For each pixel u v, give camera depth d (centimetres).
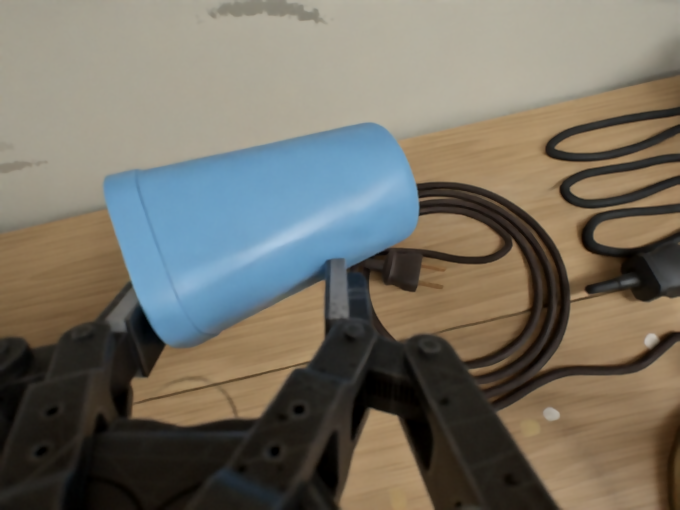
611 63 30.2
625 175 28.3
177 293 11.8
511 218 27.3
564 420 22.6
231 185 12.7
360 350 9.5
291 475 6.2
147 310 11.5
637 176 28.2
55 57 20.9
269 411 7.3
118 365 10.6
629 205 27.4
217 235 12.2
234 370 25.5
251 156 13.3
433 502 8.5
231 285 12.3
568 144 29.8
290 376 8.1
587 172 28.0
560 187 28.0
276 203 12.7
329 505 6.5
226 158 13.3
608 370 22.9
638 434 22.0
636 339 23.9
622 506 20.7
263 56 23.5
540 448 22.1
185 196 12.4
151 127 26.5
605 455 21.7
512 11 24.3
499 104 31.8
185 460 7.1
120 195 12.1
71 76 22.1
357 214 13.4
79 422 7.2
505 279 26.1
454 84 28.8
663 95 30.7
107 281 28.9
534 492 6.4
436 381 8.6
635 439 21.9
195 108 25.8
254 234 12.4
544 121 30.8
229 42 22.2
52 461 6.5
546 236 26.5
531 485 6.5
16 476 6.3
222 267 12.1
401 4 22.3
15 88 22.0
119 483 6.8
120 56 21.6
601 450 21.8
